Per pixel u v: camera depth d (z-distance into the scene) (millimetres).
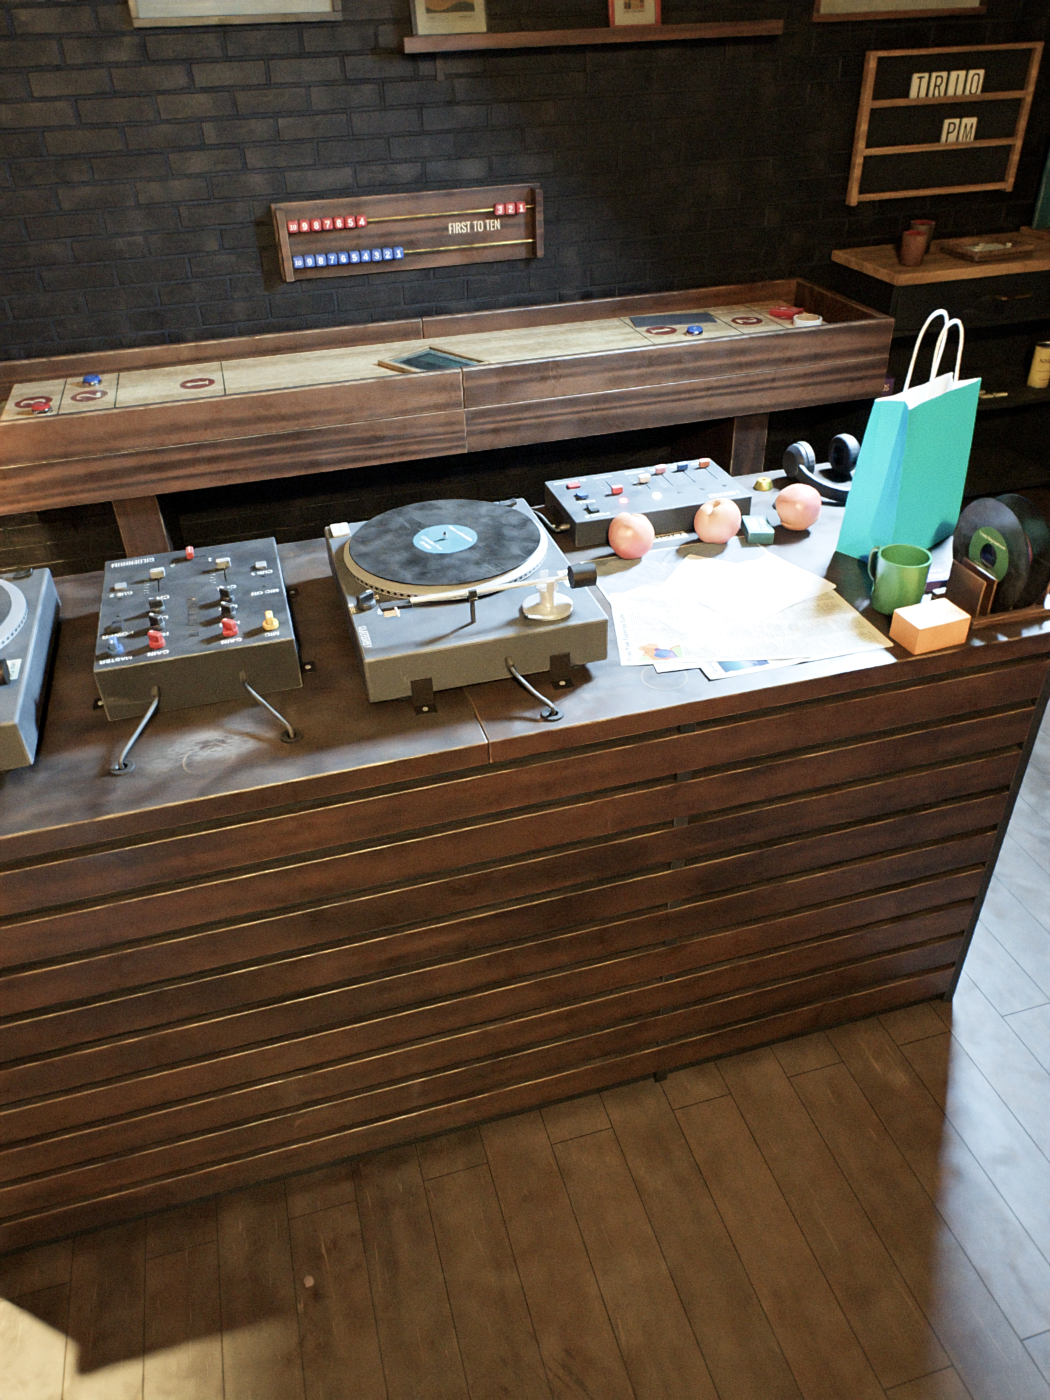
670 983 1793
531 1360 1567
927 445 1652
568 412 3037
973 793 1760
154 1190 1711
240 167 3006
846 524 1750
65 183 2910
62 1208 1674
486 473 3746
